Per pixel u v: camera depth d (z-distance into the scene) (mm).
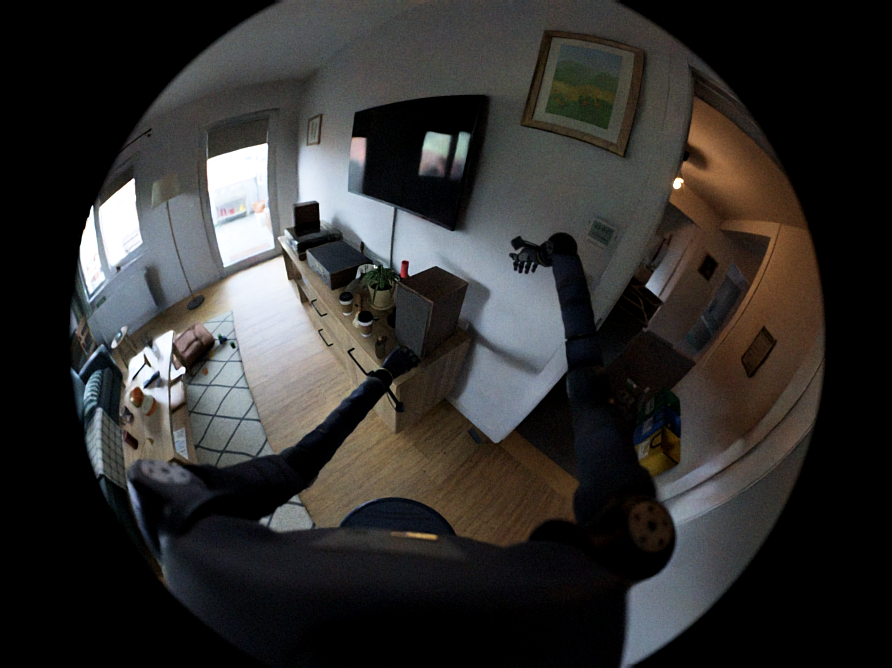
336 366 1539
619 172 416
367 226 1361
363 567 78
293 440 1085
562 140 473
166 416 504
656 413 1342
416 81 618
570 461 1306
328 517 840
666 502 613
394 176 925
